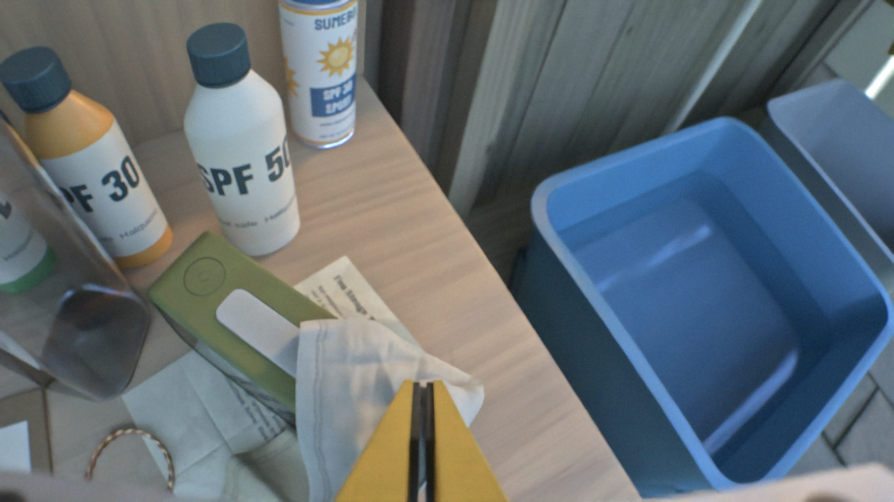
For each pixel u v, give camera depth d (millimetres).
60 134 202
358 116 410
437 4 377
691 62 816
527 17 429
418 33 395
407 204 371
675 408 438
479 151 587
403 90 449
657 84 825
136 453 252
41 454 235
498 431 296
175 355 286
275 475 258
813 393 522
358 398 211
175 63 323
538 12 530
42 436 240
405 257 348
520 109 684
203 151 235
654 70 776
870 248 648
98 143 218
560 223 635
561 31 577
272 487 239
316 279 328
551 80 659
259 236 309
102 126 217
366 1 410
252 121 231
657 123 975
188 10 295
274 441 266
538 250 566
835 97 923
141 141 361
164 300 223
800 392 559
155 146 364
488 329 330
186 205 341
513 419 301
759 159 691
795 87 1042
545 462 290
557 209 598
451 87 571
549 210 586
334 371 213
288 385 213
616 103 809
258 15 330
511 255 763
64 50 263
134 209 268
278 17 341
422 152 544
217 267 236
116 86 308
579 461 293
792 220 672
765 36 877
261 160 255
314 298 321
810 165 701
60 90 189
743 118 1085
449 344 320
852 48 960
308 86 330
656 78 804
